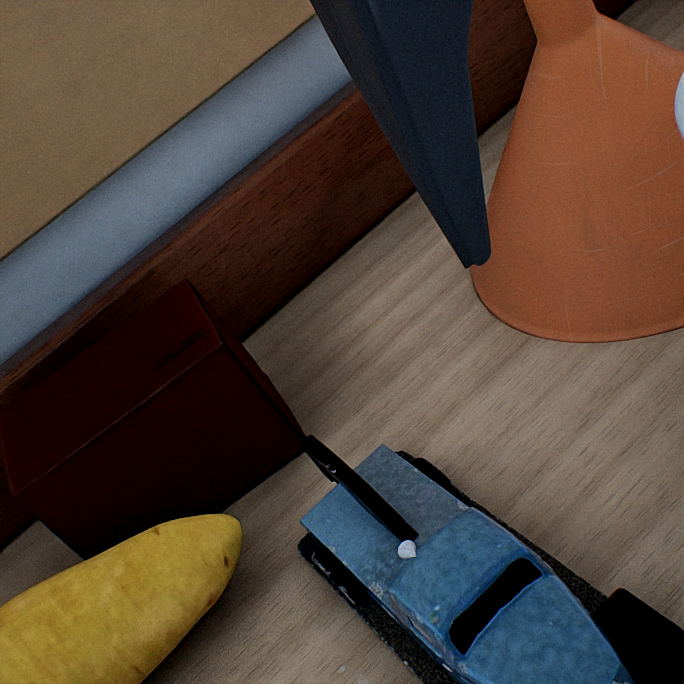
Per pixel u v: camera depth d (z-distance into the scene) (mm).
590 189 259
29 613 234
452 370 289
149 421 267
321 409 306
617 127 253
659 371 248
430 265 337
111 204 334
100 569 240
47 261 328
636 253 257
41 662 226
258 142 356
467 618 218
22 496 262
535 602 191
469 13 67
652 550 211
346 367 316
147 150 334
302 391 318
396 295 333
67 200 310
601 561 215
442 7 65
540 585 194
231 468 285
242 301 353
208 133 344
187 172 345
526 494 240
